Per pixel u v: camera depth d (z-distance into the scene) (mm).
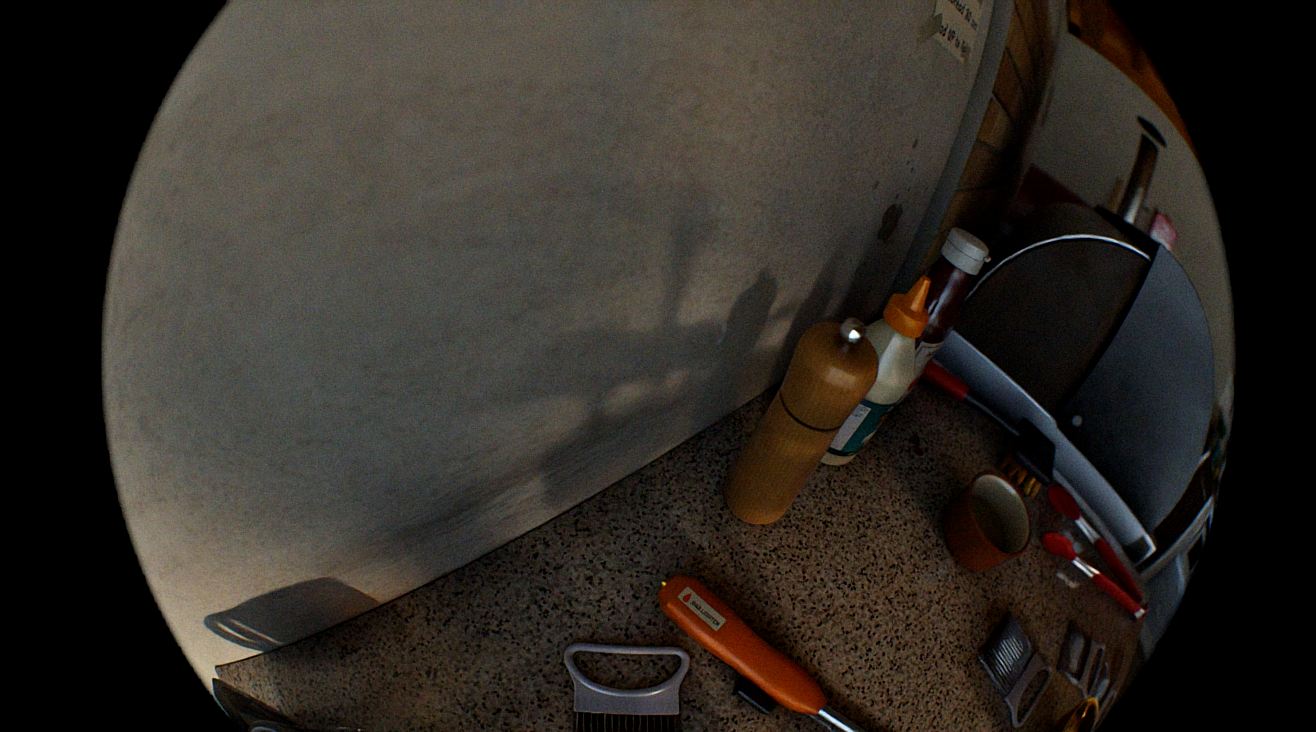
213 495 83
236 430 86
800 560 280
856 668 217
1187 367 181
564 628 224
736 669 209
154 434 53
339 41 55
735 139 167
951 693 192
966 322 470
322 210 80
